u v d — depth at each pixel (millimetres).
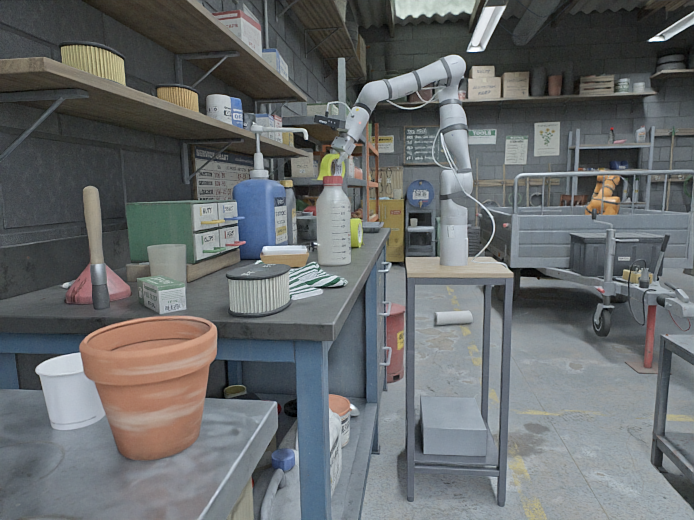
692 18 5189
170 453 399
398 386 2576
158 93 1175
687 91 6283
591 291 4840
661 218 3380
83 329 751
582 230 3470
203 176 1755
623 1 5948
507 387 1519
